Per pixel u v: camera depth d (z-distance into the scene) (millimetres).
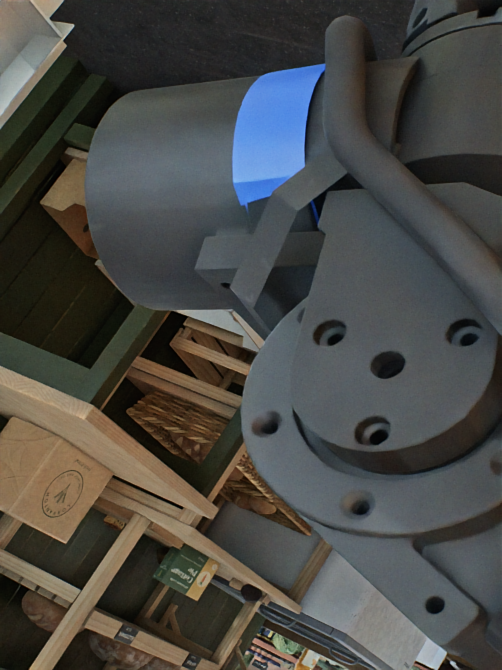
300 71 252
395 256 202
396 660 4428
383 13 1832
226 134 247
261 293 244
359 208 211
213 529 4028
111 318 3045
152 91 273
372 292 199
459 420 179
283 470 196
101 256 266
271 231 221
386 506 184
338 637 3725
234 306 253
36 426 2657
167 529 2949
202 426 3056
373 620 3916
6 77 1035
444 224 188
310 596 3816
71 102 2566
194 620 4355
